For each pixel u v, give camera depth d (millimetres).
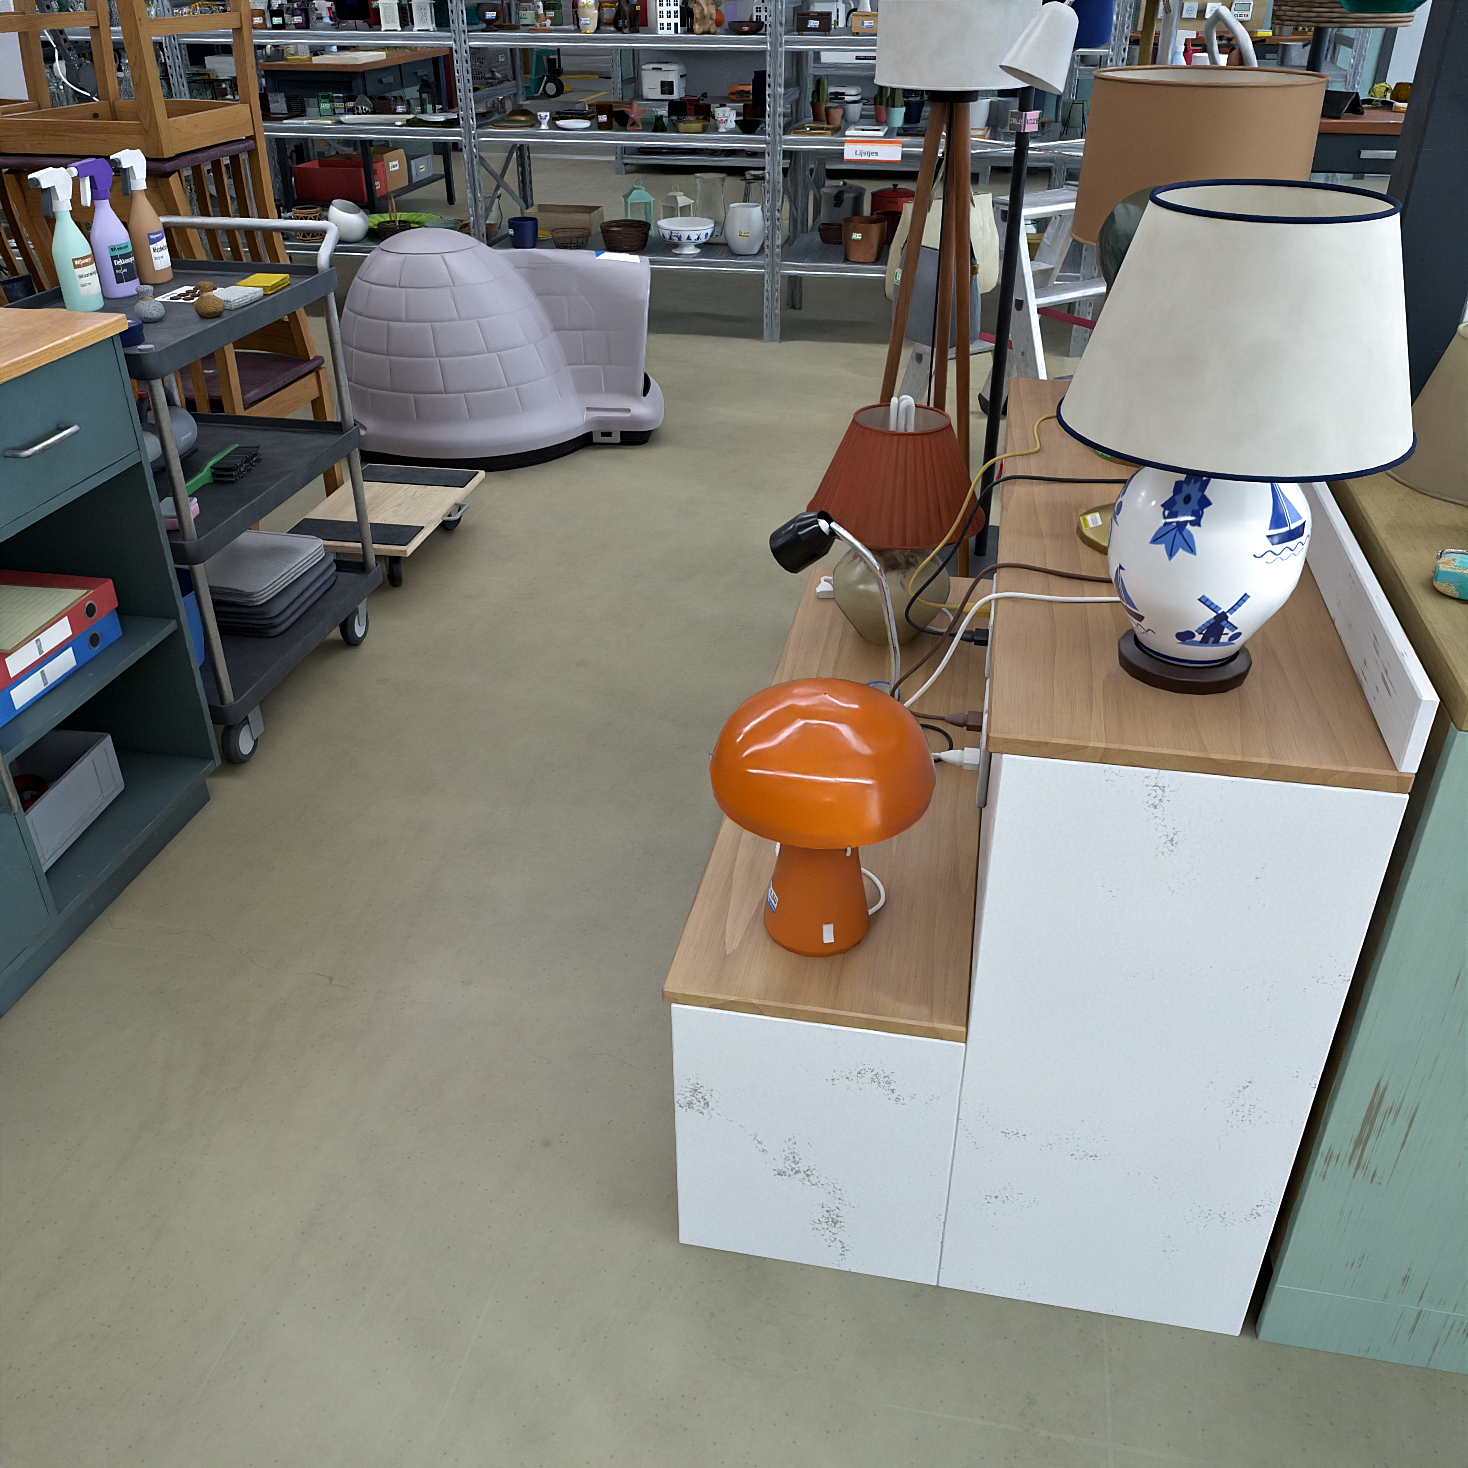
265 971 2088
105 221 2500
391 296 3900
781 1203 1576
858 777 1310
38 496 1916
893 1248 1578
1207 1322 1538
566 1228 1672
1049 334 5411
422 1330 1550
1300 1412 1462
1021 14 2202
